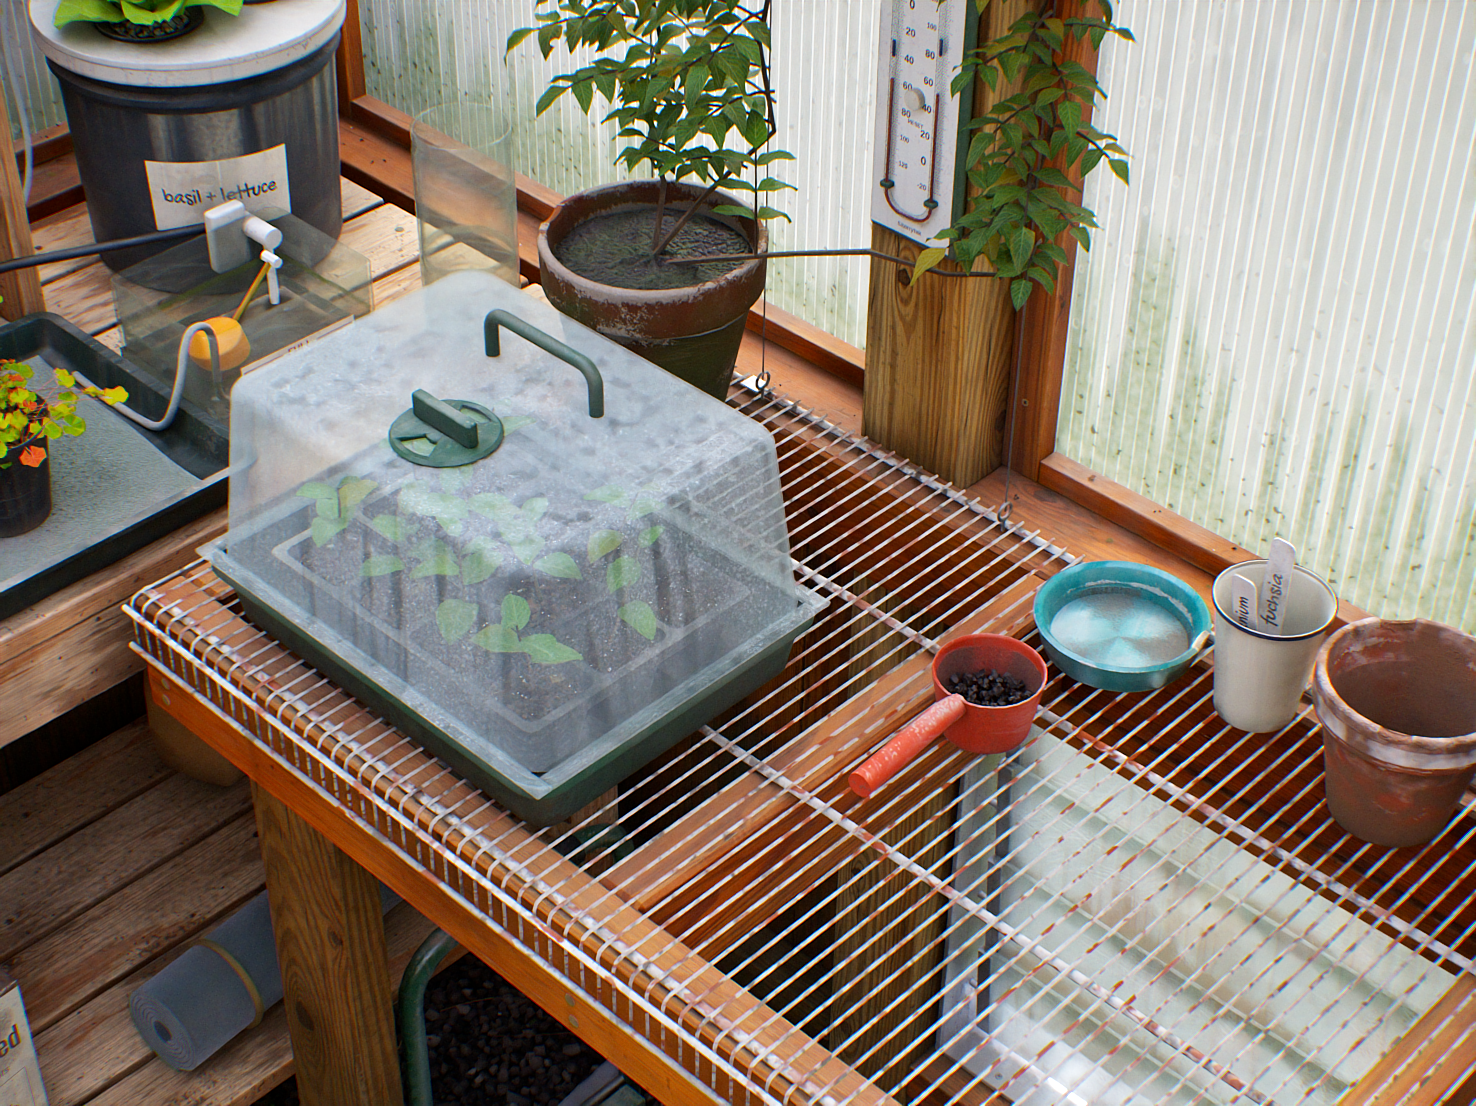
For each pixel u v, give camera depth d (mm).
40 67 1991
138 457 1670
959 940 1974
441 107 2010
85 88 1749
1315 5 1362
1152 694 1470
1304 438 1510
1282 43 1389
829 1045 2109
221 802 2187
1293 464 1526
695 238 1647
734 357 1652
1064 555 1583
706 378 1633
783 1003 2220
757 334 1820
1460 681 1369
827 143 1698
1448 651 1369
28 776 2367
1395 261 1402
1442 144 1344
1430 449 1444
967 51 1456
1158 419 1591
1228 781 1540
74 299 1847
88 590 1568
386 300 1851
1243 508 1573
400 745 1440
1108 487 1638
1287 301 1471
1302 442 1512
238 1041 1968
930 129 1504
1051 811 1839
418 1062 1783
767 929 2261
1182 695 1471
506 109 1947
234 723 1497
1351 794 1351
